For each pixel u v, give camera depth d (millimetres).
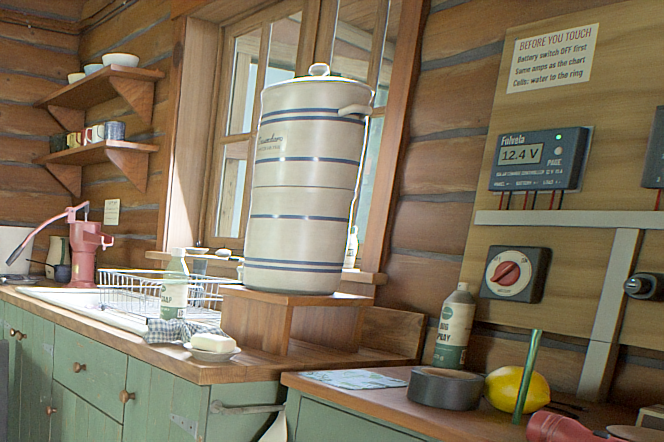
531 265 1136
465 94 1285
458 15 1291
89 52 2981
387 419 962
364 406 1001
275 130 1325
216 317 1728
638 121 992
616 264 1022
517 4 1177
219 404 1213
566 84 1089
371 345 1510
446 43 1320
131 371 1460
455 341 1244
